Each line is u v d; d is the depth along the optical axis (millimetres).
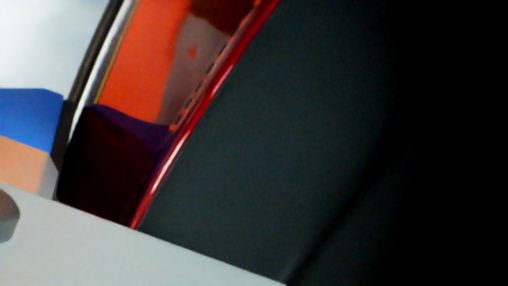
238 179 140
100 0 449
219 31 90
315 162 138
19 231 68
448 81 133
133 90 106
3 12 432
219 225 143
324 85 134
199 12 96
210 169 140
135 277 68
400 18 130
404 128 136
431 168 137
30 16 437
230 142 138
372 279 143
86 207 116
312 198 140
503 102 133
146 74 104
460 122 134
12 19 434
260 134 137
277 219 141
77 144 122
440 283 142
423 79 133
